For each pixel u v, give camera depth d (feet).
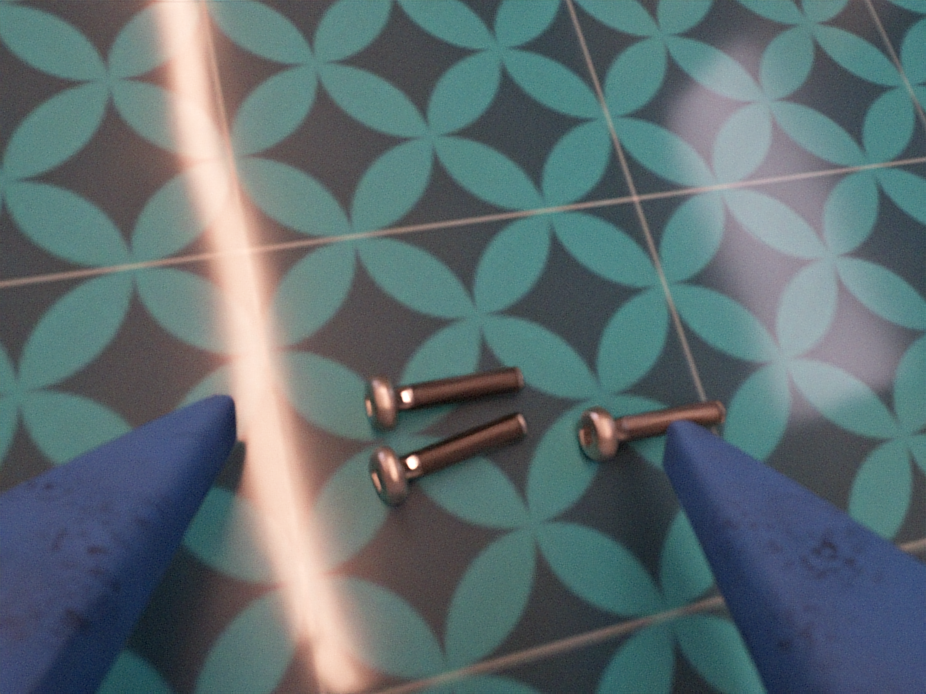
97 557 0.319
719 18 0.744
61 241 0.558
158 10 0.635
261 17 0.651
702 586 0.559
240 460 0.530
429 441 0.558
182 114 0.608
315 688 0.493
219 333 0.556
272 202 0.597
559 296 0.615
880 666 0.283
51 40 0.609
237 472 0.527
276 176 0.605
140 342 0.544
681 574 0.559
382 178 0.621
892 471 0.617
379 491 0.525
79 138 0.586
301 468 0.536
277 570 0.511
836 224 0.688
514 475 0.561
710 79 0.717
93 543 0.326
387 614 0.515
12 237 0.552
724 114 0.706
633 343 0.613
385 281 0.593
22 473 0.503
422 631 0.515
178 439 0.419
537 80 0.681
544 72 0.685
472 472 0.556
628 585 0.550
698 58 0.722
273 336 0.563
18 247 0.551
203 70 0.624
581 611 0.538
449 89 0.661
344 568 0.519
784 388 0.624
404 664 0.507
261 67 0.635
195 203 0.586
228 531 0.514
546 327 0.604
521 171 0.647
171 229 0.576
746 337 0.633
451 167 0.636
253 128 0.615
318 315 0.574
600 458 0.552
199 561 0.505
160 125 0.602
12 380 0.521
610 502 0.567
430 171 0.631
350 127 0.631
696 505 0.426
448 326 0.590
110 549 0.326
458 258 0.610
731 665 0.544
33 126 0.583
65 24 0.616
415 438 0.557
